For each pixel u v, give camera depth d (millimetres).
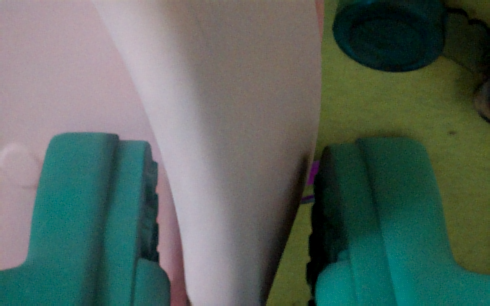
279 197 97
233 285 85
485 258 366
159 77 75
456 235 357
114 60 116
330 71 293
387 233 93
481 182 325
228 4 85
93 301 83
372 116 307
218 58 81
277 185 95
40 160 126
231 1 85
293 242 385
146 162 101
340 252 92
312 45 108
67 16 115
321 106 308
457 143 310
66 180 96
